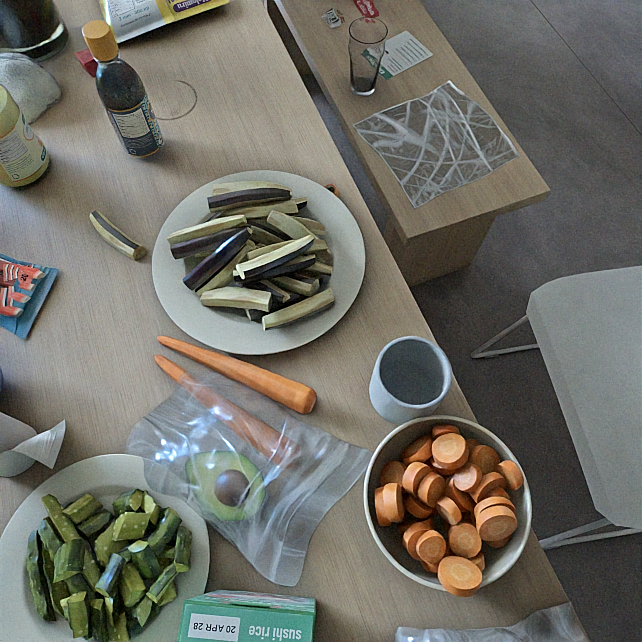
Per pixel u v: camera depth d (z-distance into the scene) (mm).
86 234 717
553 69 1912
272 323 623
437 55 1300
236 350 631
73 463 594
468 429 563
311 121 802
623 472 887
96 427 610
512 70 1908
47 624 521
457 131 1201
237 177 736
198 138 787
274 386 604
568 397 956
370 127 1204
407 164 1161
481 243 1456
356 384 634
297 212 688
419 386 624
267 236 671
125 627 505
